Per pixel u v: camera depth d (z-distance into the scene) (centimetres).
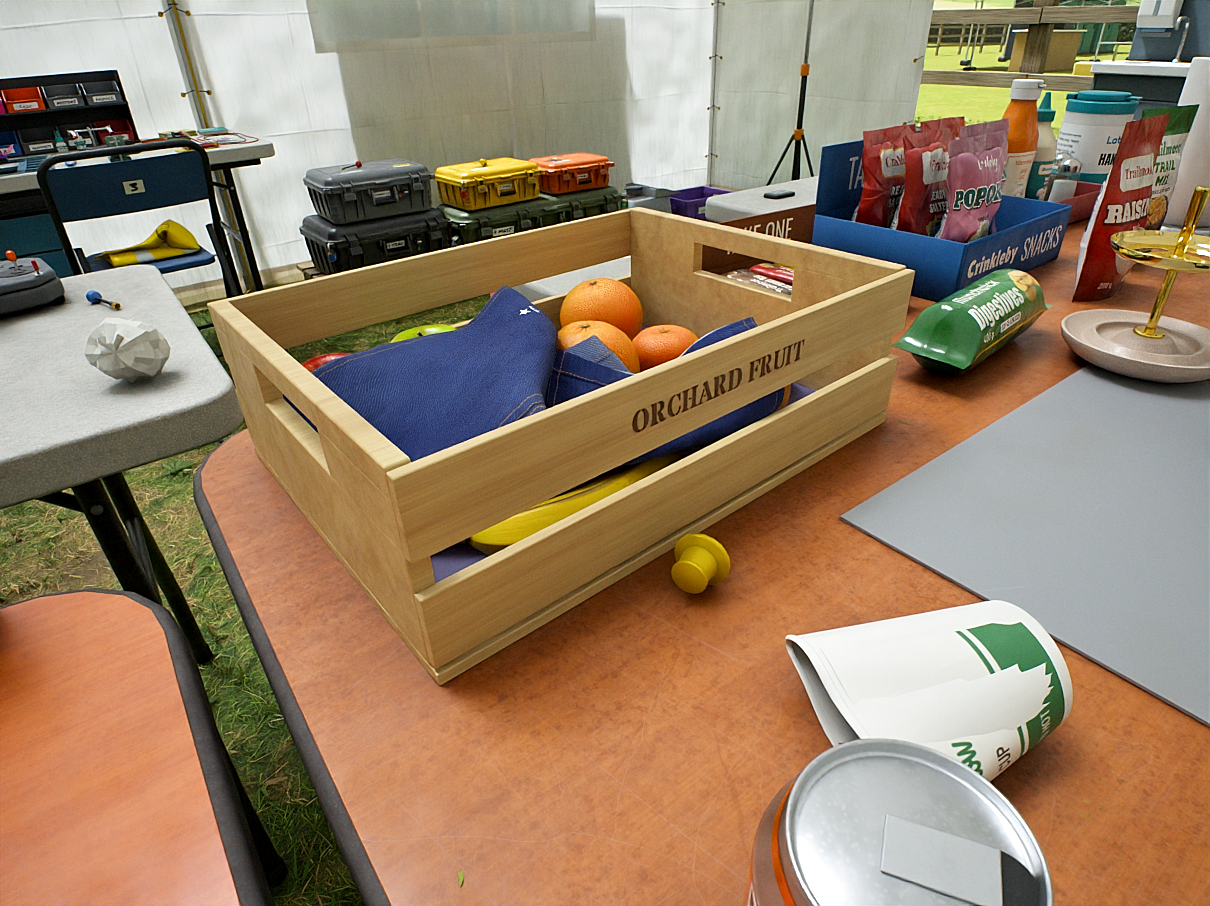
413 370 49.0
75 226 274.7
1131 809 27.3
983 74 446.9
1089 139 114.1
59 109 240.0
